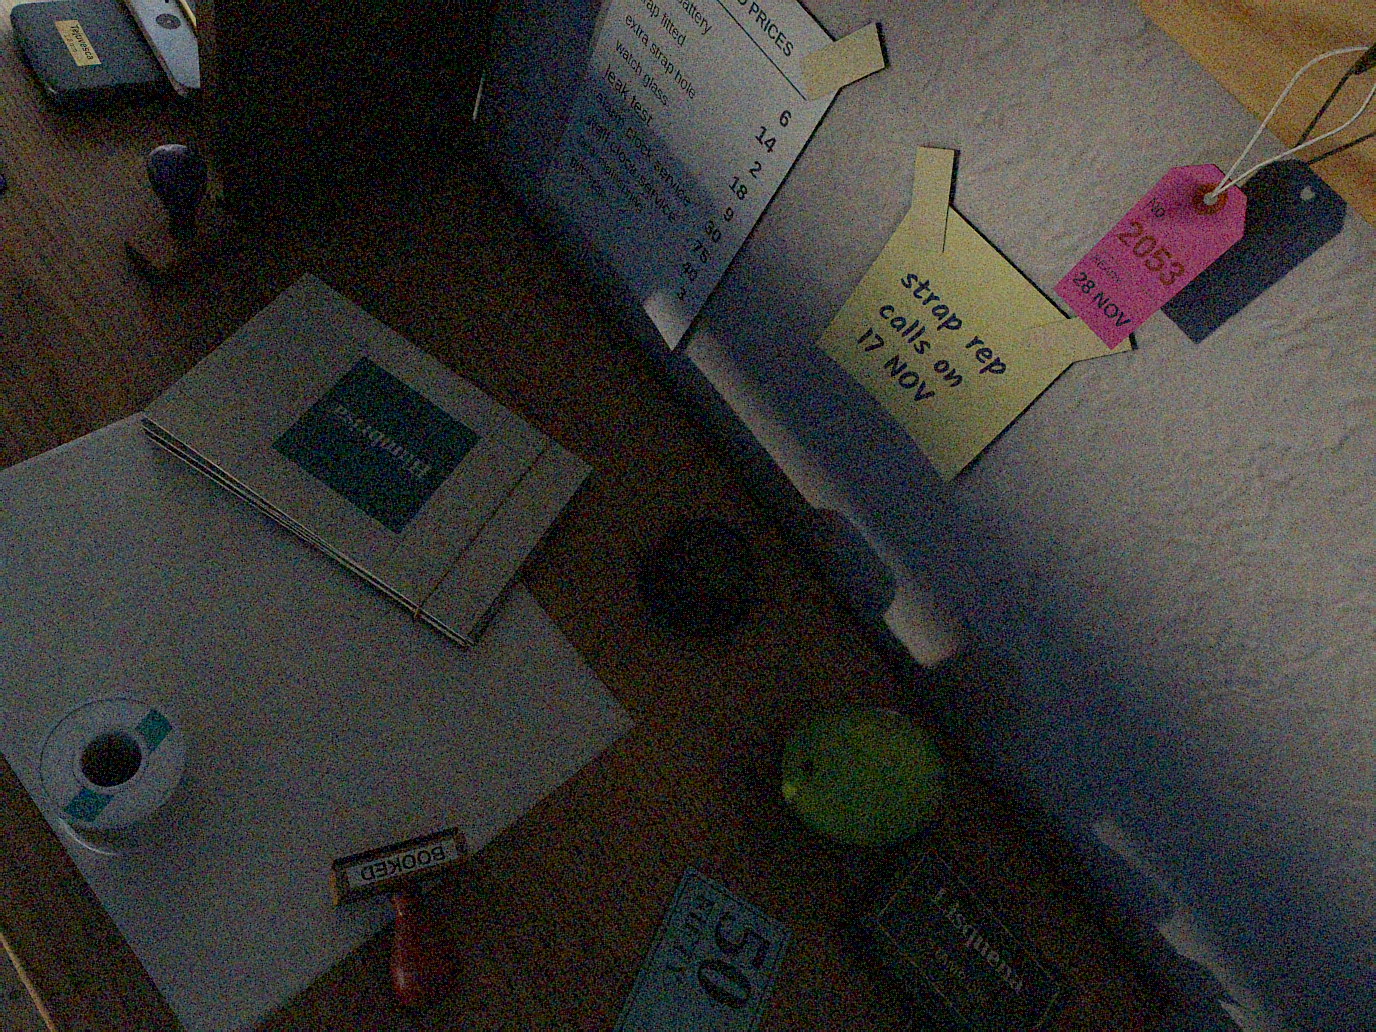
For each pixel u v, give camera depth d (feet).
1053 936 1.776
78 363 1.709
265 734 1.521
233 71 1.660
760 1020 1.551
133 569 1.575
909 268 1.526
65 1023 1.278
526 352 2.021
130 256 1.812
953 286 1.482
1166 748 1.569
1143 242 1.142
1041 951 1.680
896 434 1.706
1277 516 1.278
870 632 1.988
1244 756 1.470
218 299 1.856
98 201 1.874
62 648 1.488
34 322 1.719
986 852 1.814
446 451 1.790
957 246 1.447
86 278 1.790
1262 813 1.490
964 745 1.925
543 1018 1.457
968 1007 1.594
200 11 1.586
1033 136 1.299
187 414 1.667
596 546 1.860
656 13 1.680
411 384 1.833
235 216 1.939
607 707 1.716
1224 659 1.424
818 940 1.640
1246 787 1.491
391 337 1.868
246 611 1.600
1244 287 1.189
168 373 1.753
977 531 1.665
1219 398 1.268
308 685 1.576
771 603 1.922
